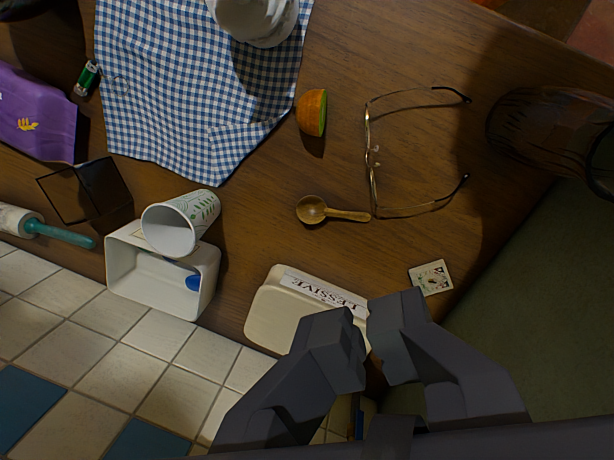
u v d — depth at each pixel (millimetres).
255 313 506
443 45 355
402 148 415
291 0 318
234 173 476
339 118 412
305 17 367
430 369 63
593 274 297
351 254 502
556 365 296
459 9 338
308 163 448
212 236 537
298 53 385
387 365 76
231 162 459
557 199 385
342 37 370
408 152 415
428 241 467
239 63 403
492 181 412
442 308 516
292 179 463
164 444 450
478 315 445
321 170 449
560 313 315
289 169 457
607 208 312
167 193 514
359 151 427
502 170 403
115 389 487
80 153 511
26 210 564
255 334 528
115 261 532
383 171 433
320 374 80
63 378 474
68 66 448
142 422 463
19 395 436
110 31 414
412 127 401
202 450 462
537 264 374
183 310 551
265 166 462
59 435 415
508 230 437
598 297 283
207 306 615
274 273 511
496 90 365
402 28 355
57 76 458
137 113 460
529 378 319
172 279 596
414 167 423
